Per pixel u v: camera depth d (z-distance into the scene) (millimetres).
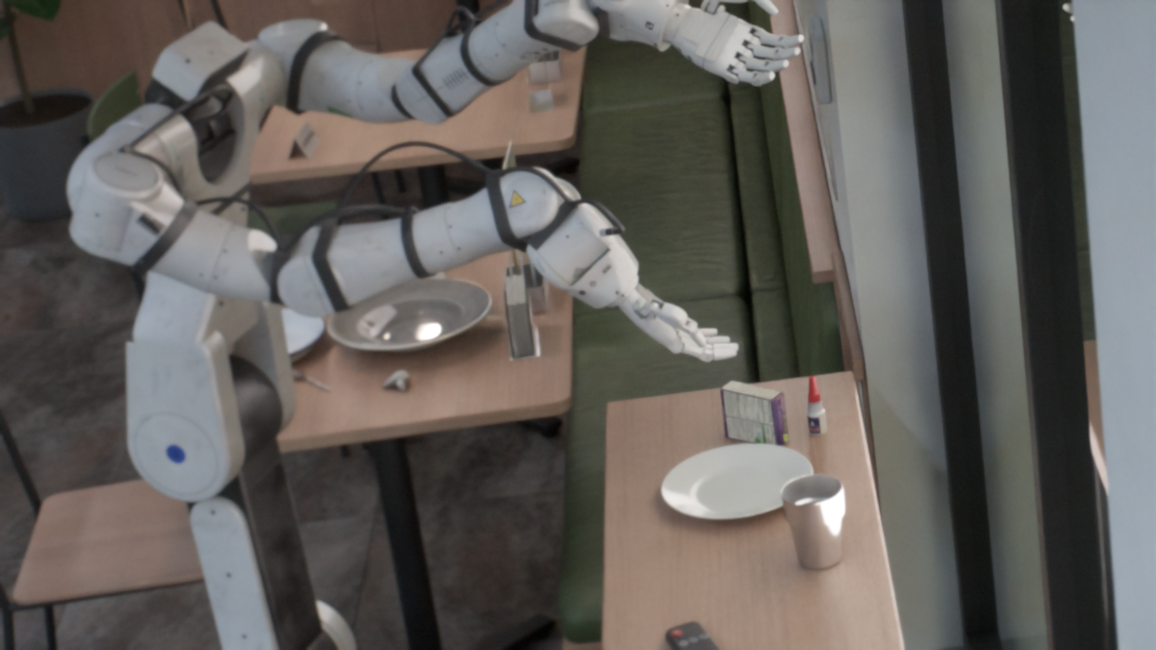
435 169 5721
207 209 3452
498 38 3386
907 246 3605
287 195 7288
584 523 4466
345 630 3838
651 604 3057
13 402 6170
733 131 6223
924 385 3684
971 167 3576
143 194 3213
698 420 3489
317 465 5745
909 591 3798
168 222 3232
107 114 5697
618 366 5029
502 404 4259
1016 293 6296
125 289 6754
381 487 4619
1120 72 864
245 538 3625
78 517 4649
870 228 3589
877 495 3743
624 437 3460
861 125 3534
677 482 3301
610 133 6230
